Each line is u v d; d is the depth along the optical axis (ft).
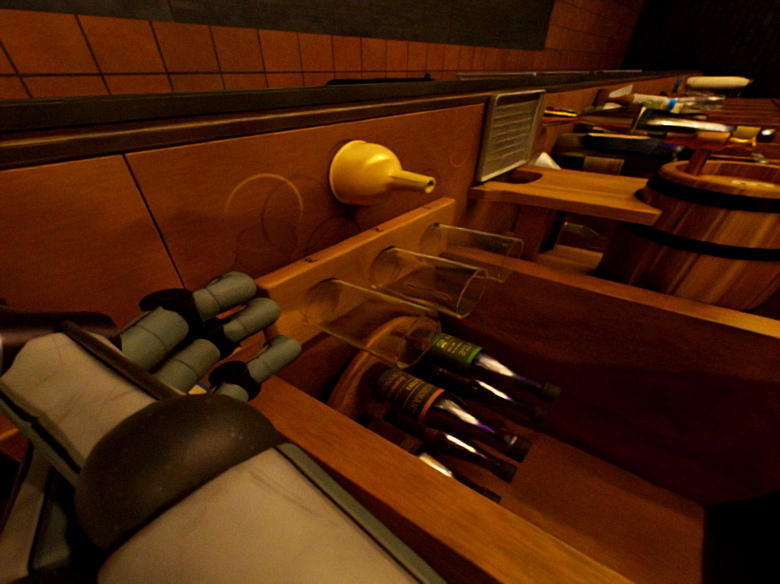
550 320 1.542
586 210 1.401
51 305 0.579
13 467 0.639
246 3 3.308
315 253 0.993
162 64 3.032
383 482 0.734
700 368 1.300
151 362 0.313
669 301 1.295
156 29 2.904
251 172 0.749
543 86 1.840
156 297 0.358
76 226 0.560
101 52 2.714
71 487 0.184
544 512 1.607
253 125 0.709
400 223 1.182
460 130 1.319
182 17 2.996
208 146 0.660
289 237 0.905
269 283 0.853
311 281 0.949
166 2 2.870
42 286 0.559
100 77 2.770
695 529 1.542
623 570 1.418
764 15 12.008
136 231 0.628
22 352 0.183
